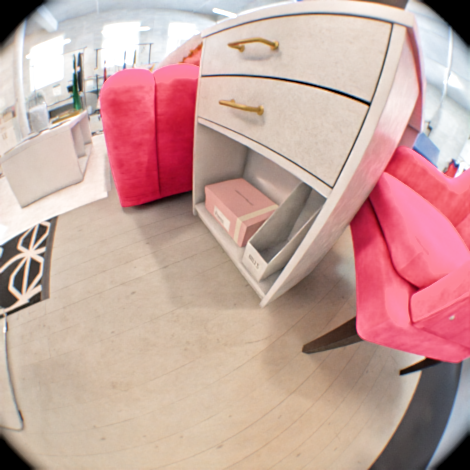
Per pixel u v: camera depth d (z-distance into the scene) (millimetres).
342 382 383
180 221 764
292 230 648
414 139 462
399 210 248
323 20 92
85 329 381
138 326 440
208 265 632
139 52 3235
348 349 464
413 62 69
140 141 500
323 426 283
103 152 1244
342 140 186
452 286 115
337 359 440
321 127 202
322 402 341
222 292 569
